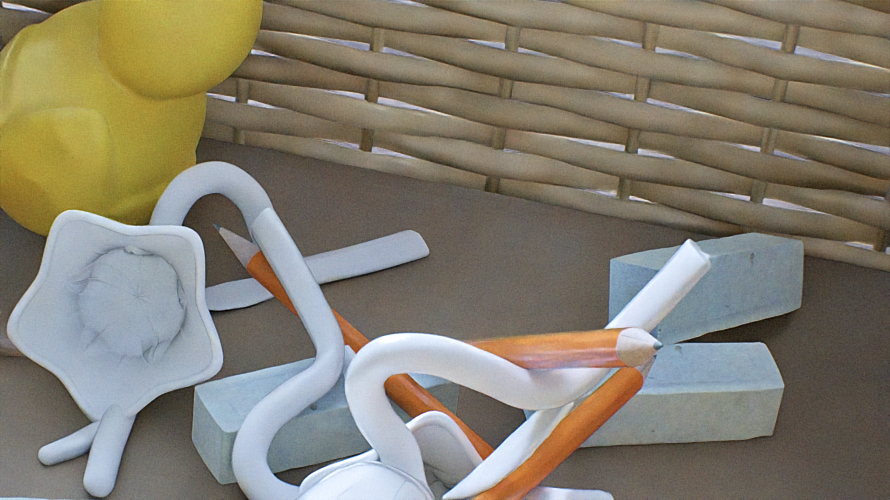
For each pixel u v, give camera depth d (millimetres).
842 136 661
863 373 636
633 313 488
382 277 654
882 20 639
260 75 691
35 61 634
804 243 683
